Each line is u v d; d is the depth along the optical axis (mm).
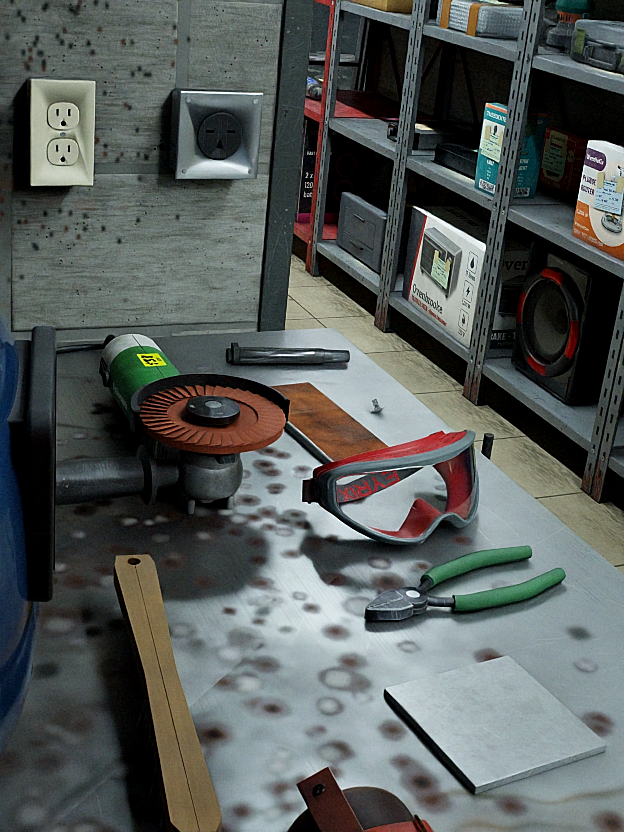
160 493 999
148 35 1350
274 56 1416
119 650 793
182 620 832
